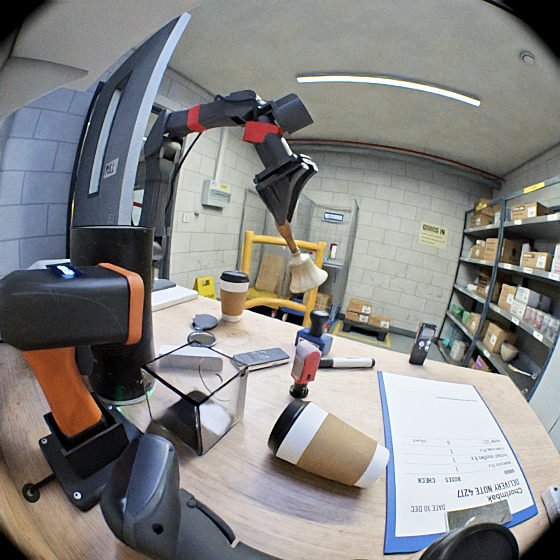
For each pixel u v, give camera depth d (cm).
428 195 247.3
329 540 9.8
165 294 56.1
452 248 245.1
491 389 28.9
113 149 63.1
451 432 20.2
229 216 267.0
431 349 252.1
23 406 12.7
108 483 7.5
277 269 346.0
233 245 290.3
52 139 70.9
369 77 112.2
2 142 31.5
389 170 263.7
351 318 290.0
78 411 10.9
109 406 18.4
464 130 129.5
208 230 239.1
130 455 10.1
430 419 23.5
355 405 28.1
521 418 18.3
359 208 292.1
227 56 112.3
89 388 21.2
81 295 10.1
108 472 11.3
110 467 11.8
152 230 21.7
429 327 38.0
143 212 49.1
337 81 132.9
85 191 84.7
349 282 315.6
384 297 297.6
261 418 24.4
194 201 208.1
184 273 221.1
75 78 16.9
